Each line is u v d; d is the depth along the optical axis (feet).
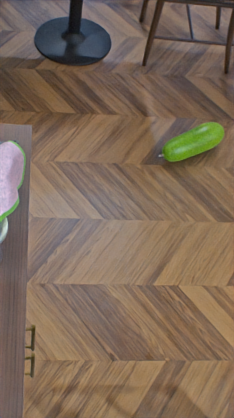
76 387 6.063
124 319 6.570
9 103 8.441
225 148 8.274
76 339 6.380
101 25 9.724
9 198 3.376
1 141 3.970
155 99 8.751
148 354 6.346
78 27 9.075
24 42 9.291
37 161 7.833
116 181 7.743
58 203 7.450
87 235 7.198
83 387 6.069
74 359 6.243
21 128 4.135
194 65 9.309
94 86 8.806
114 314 6.597
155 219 7.429
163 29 9.807
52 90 8.677
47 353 6.257
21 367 3.109
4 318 3.268
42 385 6.045
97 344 6.366
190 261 7.100
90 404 5.969
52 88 8.703
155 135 8.305
